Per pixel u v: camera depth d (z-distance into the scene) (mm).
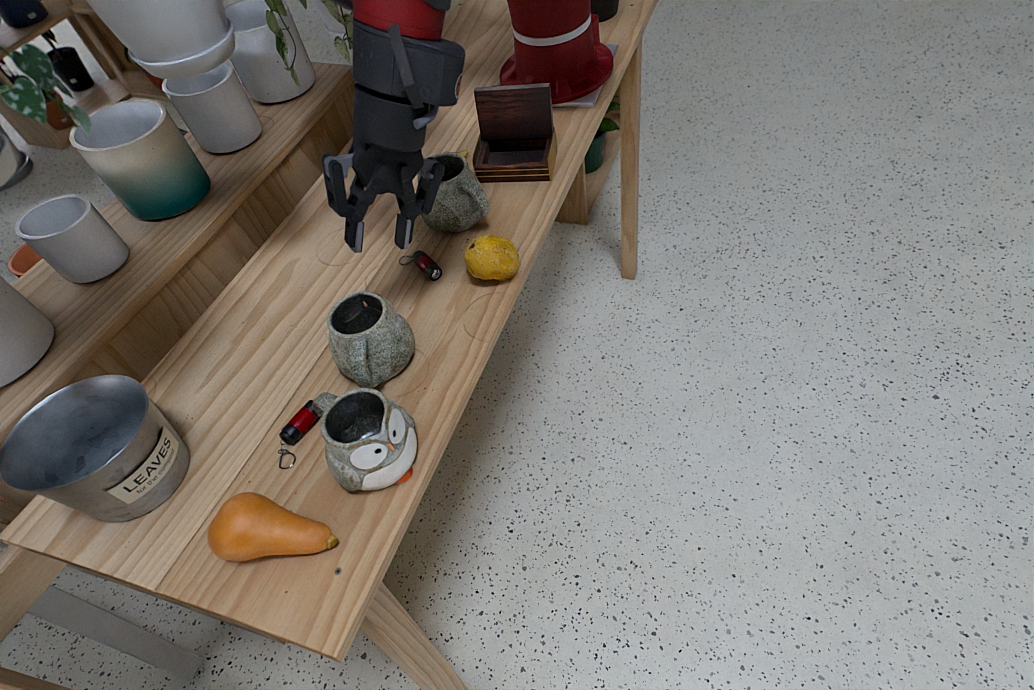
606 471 1502
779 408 1539
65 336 862
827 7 2600
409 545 1465
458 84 645
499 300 871
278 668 1351
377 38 603
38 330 832
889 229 1839
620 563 1366
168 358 897
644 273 1884
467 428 1638
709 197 2044
